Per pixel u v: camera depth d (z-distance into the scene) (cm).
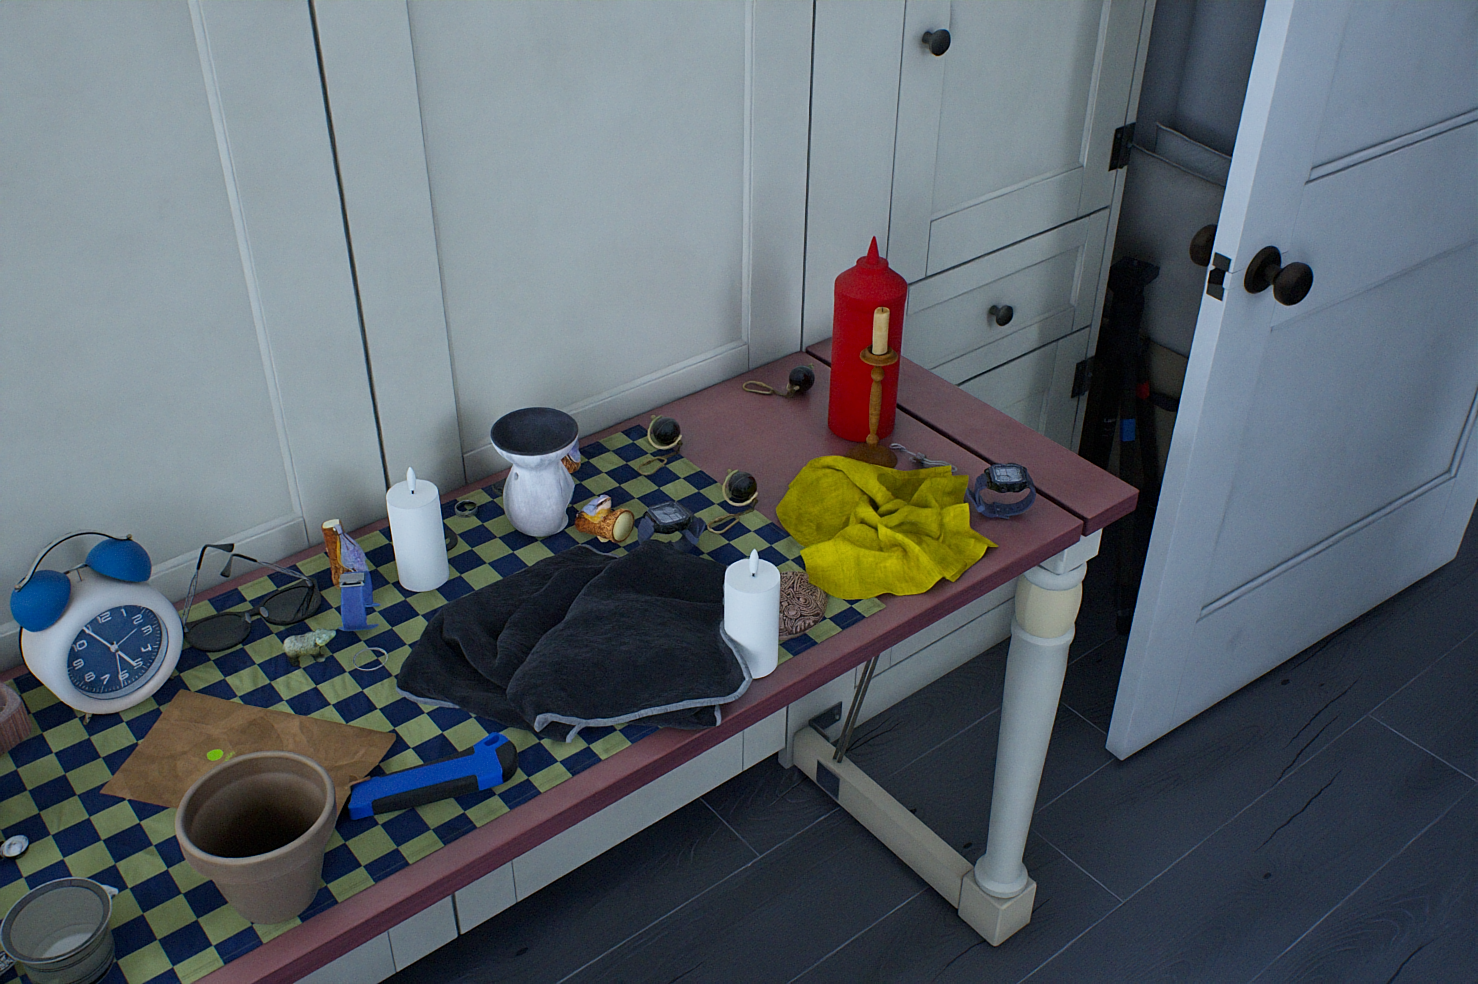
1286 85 166.6
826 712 226.9
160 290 128.1
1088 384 231.0
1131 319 239.7
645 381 170.1
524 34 139.1
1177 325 267.7
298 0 123.2
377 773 123.8
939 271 195.7
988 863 196.0
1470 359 234.9
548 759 125.2
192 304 130.6
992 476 151.8
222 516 142.7
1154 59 273.6
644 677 129.7
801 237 174.8
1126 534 248.9
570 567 144.4
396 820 119.5
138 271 126.0
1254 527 218.5
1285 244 183.0
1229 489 206.3
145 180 122.8
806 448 165.1
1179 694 228.5
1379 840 216.2
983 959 198.8
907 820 209.6
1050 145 198.1
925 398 174.0
